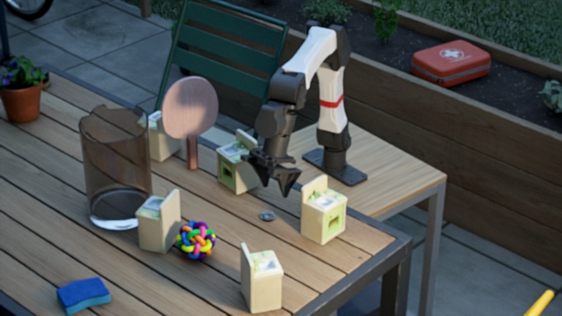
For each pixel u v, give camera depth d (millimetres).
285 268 2313
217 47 3249
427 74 3685
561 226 3413
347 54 2557
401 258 2409
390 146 2914
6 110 2854
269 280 2144
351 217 2488
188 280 2271
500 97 3629
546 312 3331
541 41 5128
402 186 2737
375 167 2817
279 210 2510
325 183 2411
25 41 5070
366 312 2933
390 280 2458
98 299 2186
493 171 3527
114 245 2384
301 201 2375
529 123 3371
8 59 4858
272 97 2366
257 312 2178
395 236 2422
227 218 2480
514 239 3578
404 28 4127
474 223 3680
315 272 2302
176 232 2386
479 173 3574
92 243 2386
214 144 2777
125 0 5510
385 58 3888
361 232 2435
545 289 3434
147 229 2333
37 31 5172
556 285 3452
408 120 3710
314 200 2371
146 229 2334
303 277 2286
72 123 2868
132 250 2364
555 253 3475
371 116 3831
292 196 2564
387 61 3864
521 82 3735
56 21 5280
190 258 2330
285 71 2382
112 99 2991
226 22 3229
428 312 3025
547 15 5411
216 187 2595
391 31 3946
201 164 2689
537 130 3334
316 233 2384
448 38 4008
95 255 2347
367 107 3827
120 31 5180
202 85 2564
